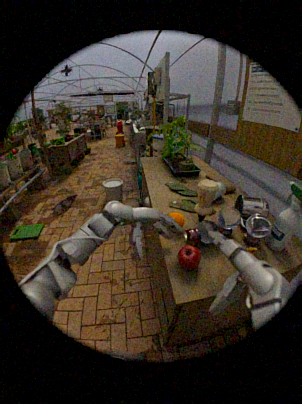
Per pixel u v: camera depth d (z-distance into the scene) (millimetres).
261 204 535
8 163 1727
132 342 820
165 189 823
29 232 1565
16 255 1305
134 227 379
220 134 1101
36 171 2344
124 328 896
